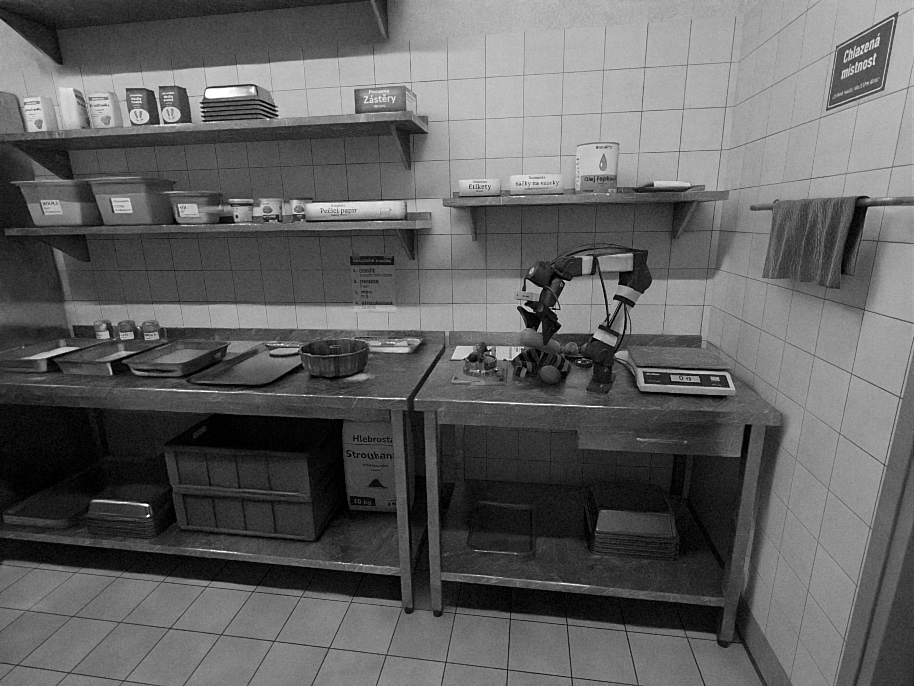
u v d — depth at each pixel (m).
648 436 1.451
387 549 1.815
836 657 1.139
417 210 2.061
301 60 1.977
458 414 1.529
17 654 1.624
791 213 1.207
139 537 1.909
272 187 2.131
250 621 1.743
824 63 1.233
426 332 2.158
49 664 1.585
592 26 1.795
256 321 2.309
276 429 2.203
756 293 1.581
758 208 1.403
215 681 1.516
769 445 1.476
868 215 1.061
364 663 1.569
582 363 1.784
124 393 1.666
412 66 1.919
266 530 1.889
